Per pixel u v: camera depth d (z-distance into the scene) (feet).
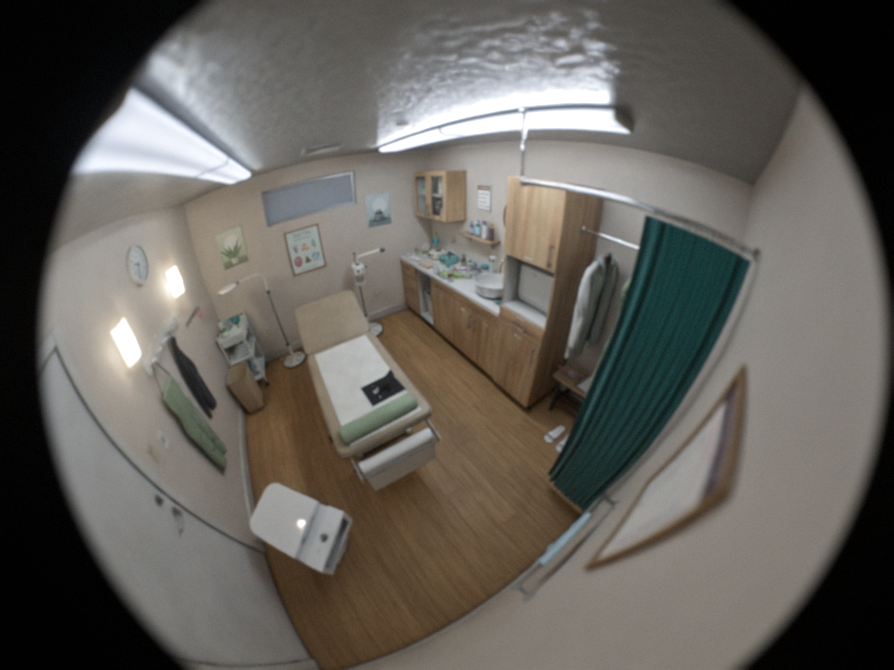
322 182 8.404
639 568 0.728
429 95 2.407
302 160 6.472
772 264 0.957
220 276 7.118
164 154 0.806
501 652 0.832
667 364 2.757
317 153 5.497
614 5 0.338
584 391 7.021
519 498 5.968
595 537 2.177
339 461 6.655
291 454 6.600
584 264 6.105
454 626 3.104
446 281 9.411
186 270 5.144
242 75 0.683
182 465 2.735
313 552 3.249
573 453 4.999
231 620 1.225
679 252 2.217
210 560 1.949
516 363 7.702
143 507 1.097
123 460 1.092
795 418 0.309
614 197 2.605
